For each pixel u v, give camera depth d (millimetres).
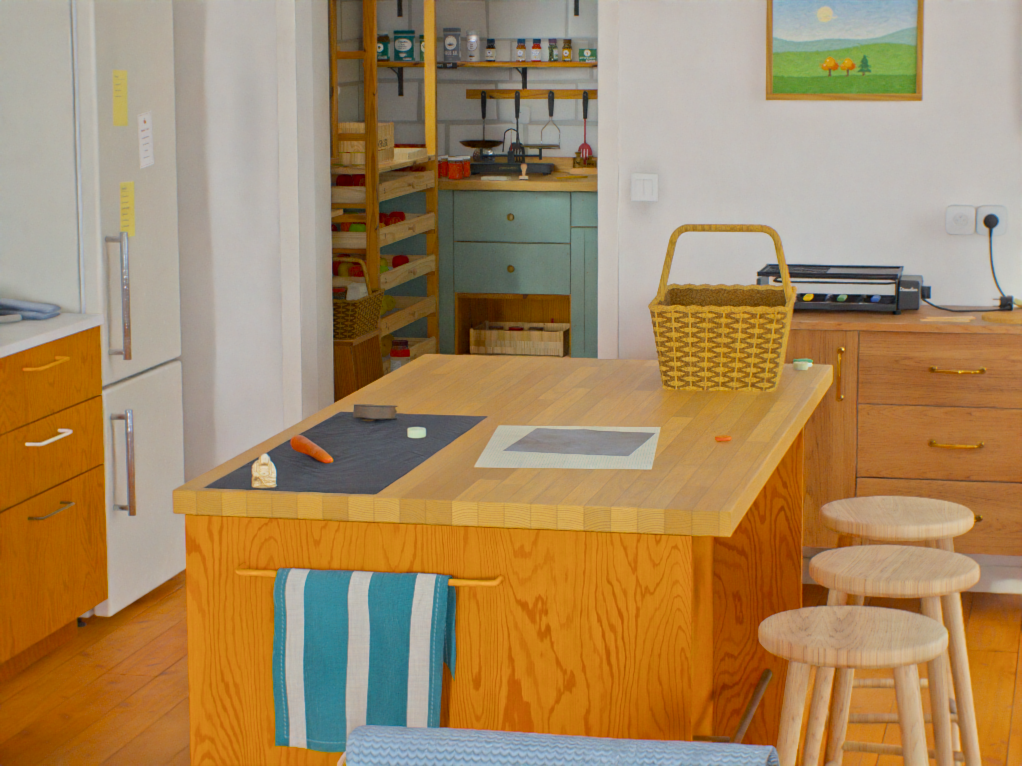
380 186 9996
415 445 4424
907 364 6711
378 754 2840
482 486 4052
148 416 7003
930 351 6692
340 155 10018
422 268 10672
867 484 6783
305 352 7573
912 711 4046
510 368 5349
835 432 6781
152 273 7002
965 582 4523
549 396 4968
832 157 7105
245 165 7495
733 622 5493
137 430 6924
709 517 3848
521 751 2813
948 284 7086
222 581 4044
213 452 7653
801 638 4082
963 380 6684
